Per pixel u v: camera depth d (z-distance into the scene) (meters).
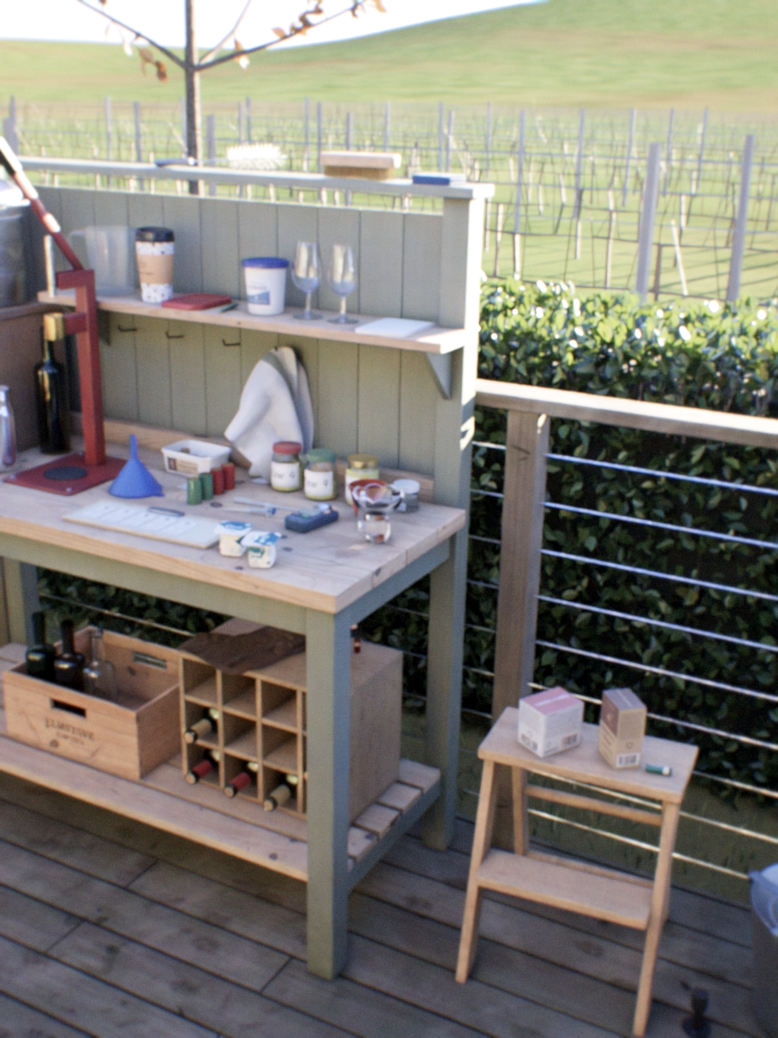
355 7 5.026
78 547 2.399
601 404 2.468
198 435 2.887
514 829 2.640
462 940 2.448
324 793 2.310
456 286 2.433
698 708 3.238
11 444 2.738
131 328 2.910
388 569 2.291
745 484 3.002
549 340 3.053
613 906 2.310
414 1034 2.316
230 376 2.809
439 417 2.538
